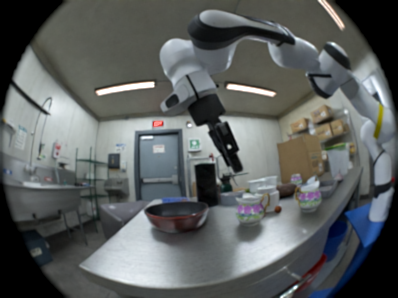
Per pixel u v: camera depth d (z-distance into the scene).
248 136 3.085
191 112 0.255
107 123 2.566
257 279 0.100
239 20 0.132
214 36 0.147
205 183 0.520
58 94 0.970
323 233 0.133
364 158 0.734
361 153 0.819
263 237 0.192
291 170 0.720
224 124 0.208
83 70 1.075
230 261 0.140
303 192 0.249
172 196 2.572
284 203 0.369
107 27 0.643
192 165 2.695
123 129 2.610
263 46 1.176
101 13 0.411
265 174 2.932
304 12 0.374
